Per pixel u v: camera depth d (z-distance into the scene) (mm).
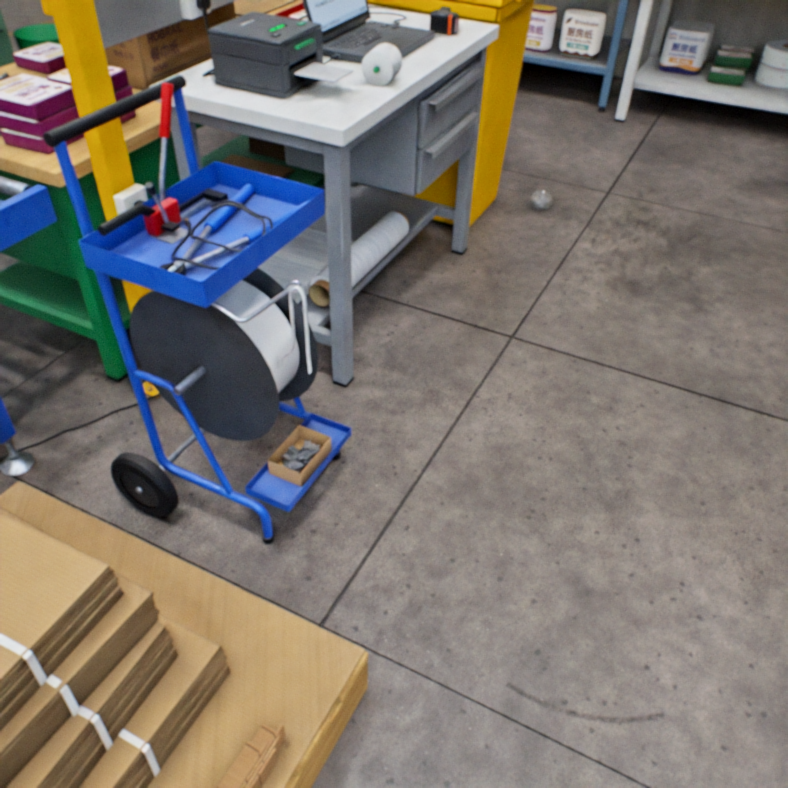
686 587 1837
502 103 2982
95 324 2246
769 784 1493
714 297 2824
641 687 1639
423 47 2308
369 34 2314
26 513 1774
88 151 1986
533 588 1825
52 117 1932
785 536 1964
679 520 1997
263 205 1730
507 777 1490
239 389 1738
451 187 3077
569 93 4481
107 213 1974
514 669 1663
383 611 1768
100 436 2195
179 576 1648
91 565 1207
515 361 2504
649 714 1593
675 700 1618
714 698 1624
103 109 1470
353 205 2950
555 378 2440
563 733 1558
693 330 2659
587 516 2001
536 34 4259
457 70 2401
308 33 1943
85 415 2262
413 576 1844
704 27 4157
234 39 1904
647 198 3444
